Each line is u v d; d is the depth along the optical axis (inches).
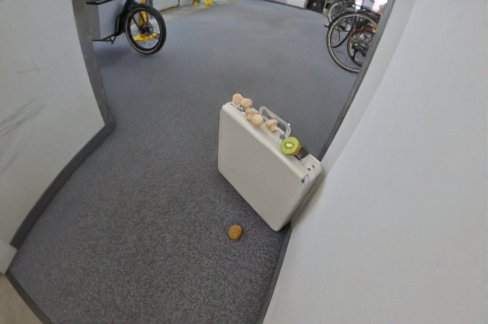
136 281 26.11
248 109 26.49
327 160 24.86
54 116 27.26
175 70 63.45
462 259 3.33
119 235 29.93
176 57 70.20
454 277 3.34
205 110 51.18
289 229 31.55
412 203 6.71
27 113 21.53
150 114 48.45
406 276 5.42
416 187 6.75
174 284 26.87
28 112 21.67
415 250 5.54
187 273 28.16
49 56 21.46
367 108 15.40
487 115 3.37
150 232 31.18
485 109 3.45
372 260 8.09
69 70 26.63
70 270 24.51
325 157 26.54
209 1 147.88
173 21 105.91
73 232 28.44
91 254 27.02
